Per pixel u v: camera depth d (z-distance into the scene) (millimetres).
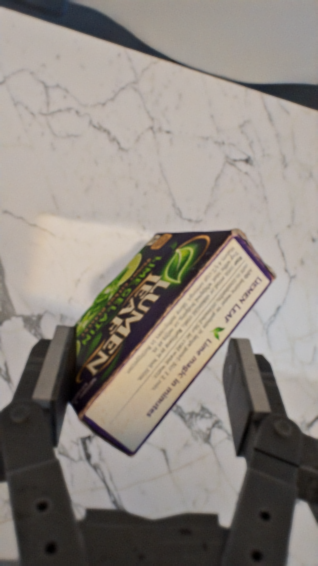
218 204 414
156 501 429
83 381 150
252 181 416
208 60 381
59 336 146
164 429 425
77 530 86
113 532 92
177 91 403
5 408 116
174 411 425
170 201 410
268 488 98
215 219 415
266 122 413
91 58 393
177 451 428
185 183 410
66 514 89
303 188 422
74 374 160
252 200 417
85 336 181
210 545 92
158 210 409
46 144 395
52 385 127
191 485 432
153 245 205
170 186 409
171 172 408
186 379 151
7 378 406
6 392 407
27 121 391
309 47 334
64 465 418
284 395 435
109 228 406
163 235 208
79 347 177
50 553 86
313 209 424
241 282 158
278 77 396
